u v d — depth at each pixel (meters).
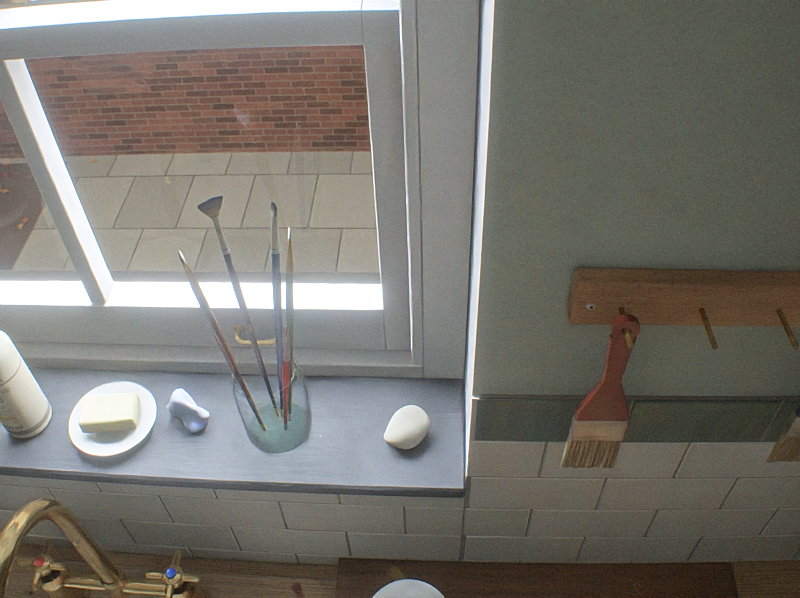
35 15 0.662
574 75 0.485
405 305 0.892
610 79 0.485
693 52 0.465
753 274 0.595
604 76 0.484
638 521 0.909
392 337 0.936
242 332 0.947
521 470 0.832
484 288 0.636
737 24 0.448
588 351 0.688
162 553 1.064
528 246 0.598
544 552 0.983
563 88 0.493
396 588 0.827
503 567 1.003
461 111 0.668
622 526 0.920
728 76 0.475
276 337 0.827
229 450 0.891
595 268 0.608
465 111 0.668
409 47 0.625
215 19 0.639
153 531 1.011
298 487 0.859
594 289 0.600
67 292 0.945
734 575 0.973
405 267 0.846
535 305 0.647
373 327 0.925
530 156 0.535
